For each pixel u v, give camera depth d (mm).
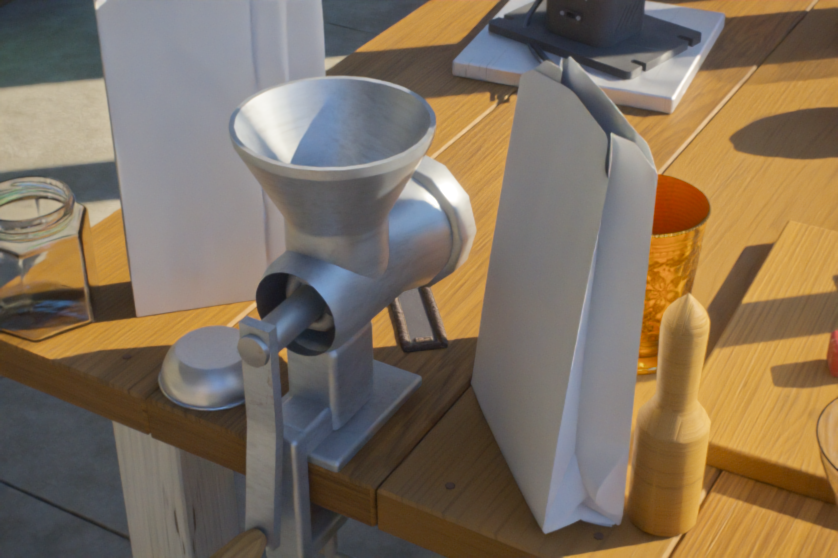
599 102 813
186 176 1015
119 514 2146
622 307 803
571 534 873
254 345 847
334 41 3604
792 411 941
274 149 894
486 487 909
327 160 915
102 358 1025
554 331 833
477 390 972
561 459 851
